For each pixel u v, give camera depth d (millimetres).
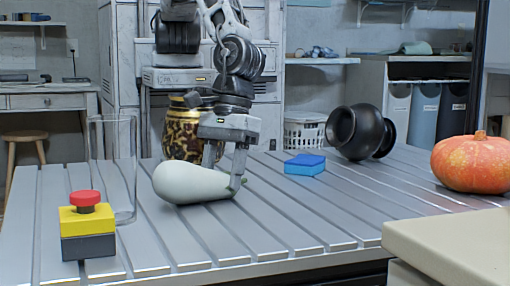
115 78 1591
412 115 3945
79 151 3522
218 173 949
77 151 3517
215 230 811
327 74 4054
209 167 986
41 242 753
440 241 541
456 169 999
